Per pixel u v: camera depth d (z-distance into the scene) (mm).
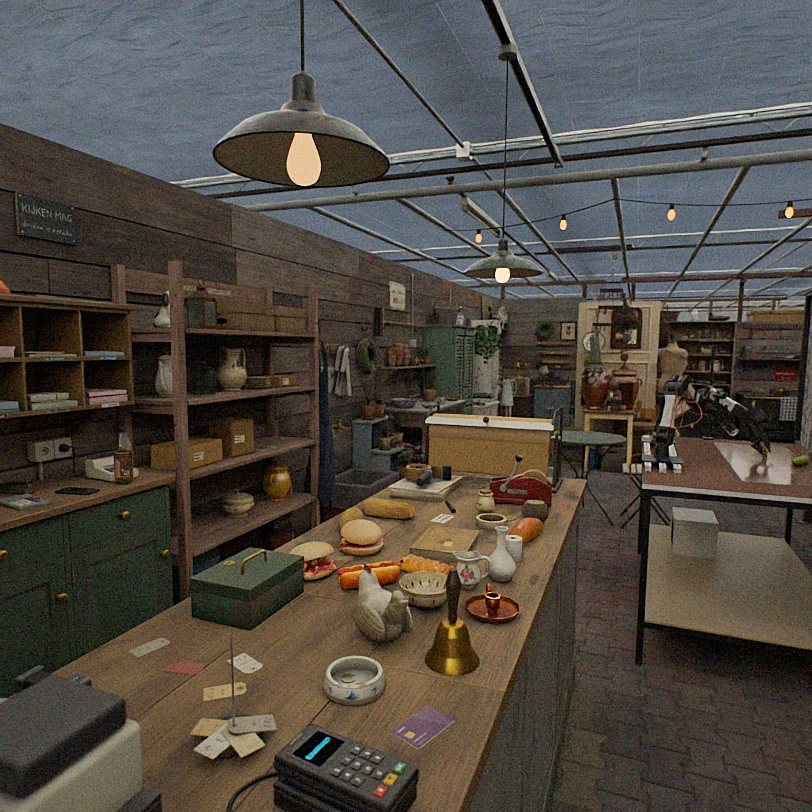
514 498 2054
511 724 1147
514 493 2052
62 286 2521
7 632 1935
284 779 708
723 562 3398
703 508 5370
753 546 3679
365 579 1148
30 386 2398
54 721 543
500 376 8419
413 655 1049
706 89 3214
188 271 3216
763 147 4134
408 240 7847
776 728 2260
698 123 3703
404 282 6167
